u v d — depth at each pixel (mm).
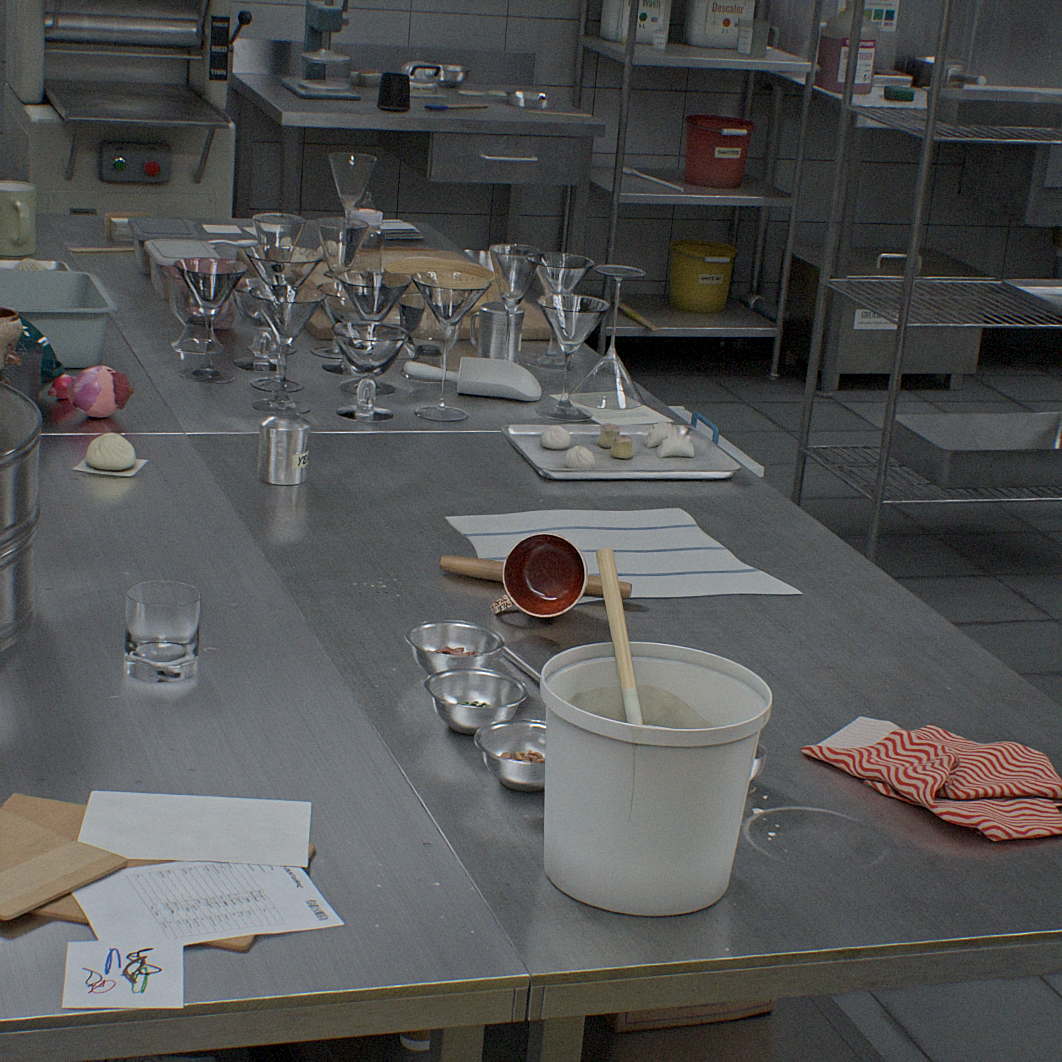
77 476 3230
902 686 2754
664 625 2877
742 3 7179
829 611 2976
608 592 2266
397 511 3206
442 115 6542
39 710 2476
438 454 3476
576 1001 2060
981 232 7927
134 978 1971
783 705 2666
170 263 4186
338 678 2629
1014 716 2696
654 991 2082
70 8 6373
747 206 7632
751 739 2142
